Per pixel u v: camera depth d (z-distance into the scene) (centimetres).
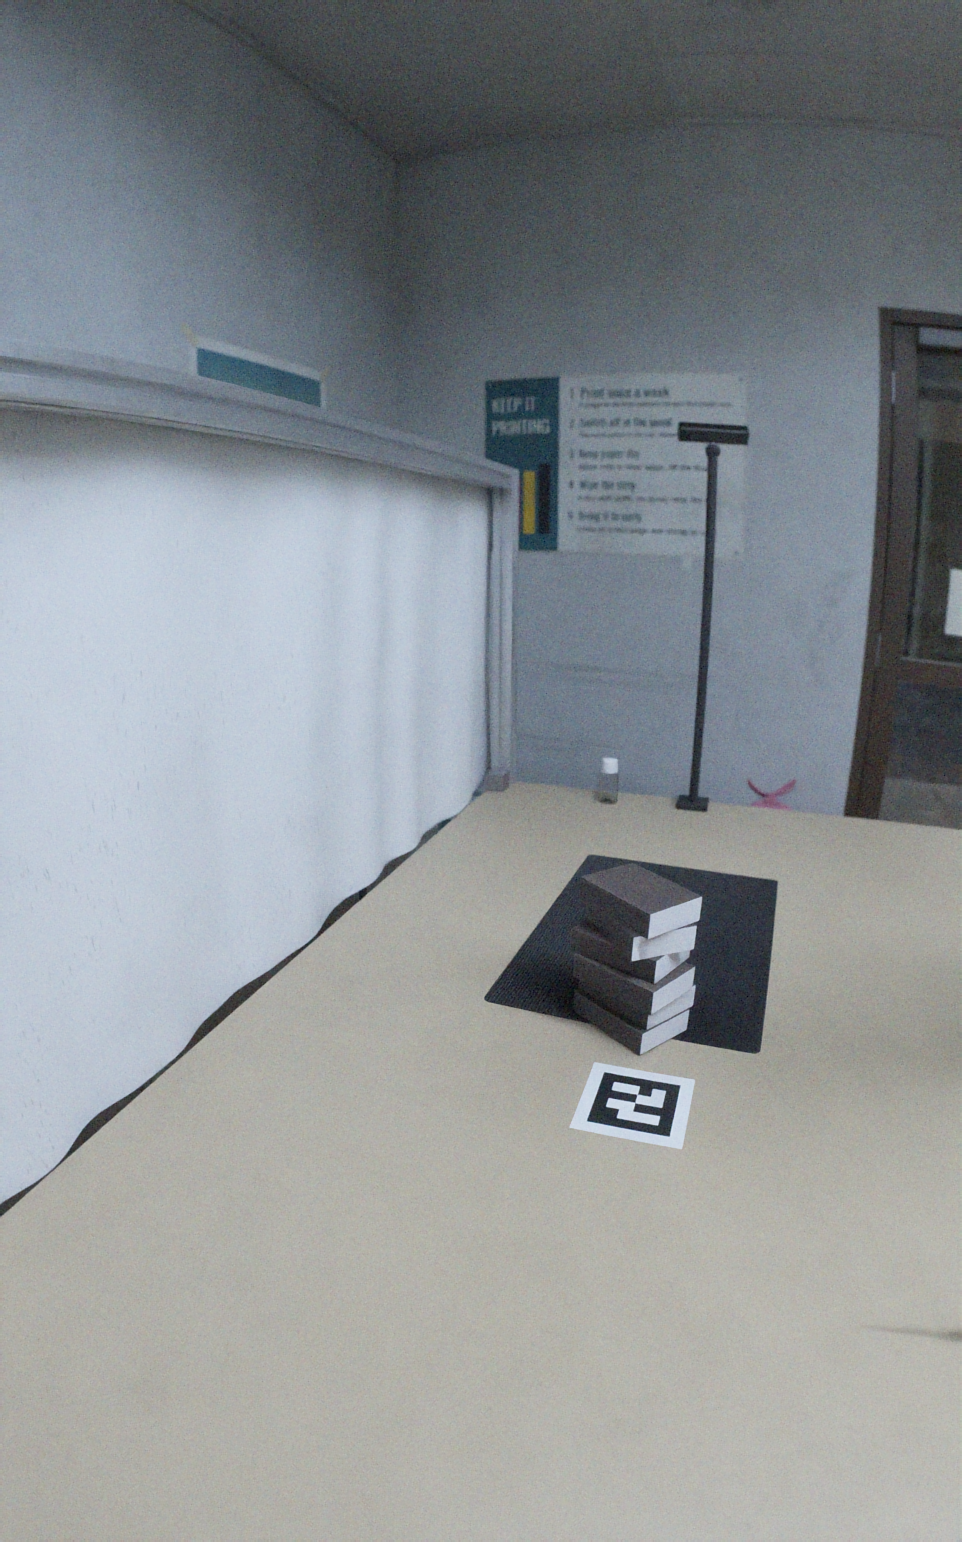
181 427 60.0
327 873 100.3
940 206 161.8
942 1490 28.5
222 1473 32.6
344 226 192.1
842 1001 80.4
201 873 75.0
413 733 120.1
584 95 168.2
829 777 229.9
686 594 228.7
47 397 42.9
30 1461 30.4
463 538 130.8
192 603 68.2
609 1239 51.3
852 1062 69.9
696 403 208.5
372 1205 54.5
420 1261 49.4
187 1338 41.6
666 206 190.5
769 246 185.0
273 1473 33.1
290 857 89.5
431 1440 36.0
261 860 84.9
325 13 123.5
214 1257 48.5
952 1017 75.7
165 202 129.1
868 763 225.5
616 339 210.2
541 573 242.5
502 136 195.4
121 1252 47.8
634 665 241.4
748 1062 71.1
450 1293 46.8
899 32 107.7
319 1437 35.7
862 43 117.9
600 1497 32.2
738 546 218.1
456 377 230.7
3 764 50.5
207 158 135.5
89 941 60.1
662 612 233.0
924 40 107.5
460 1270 48.7
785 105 159.2
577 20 129.4
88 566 55.4
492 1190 56.3
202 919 75.8
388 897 107.4
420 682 121.5
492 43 141.9
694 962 89.5
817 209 175.8
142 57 106.1
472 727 144.0
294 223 171.0
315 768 92.6
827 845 125.6
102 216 115.5
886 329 182.0
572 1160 59.4
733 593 223.5
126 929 63.8
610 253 201.3
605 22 129.4
